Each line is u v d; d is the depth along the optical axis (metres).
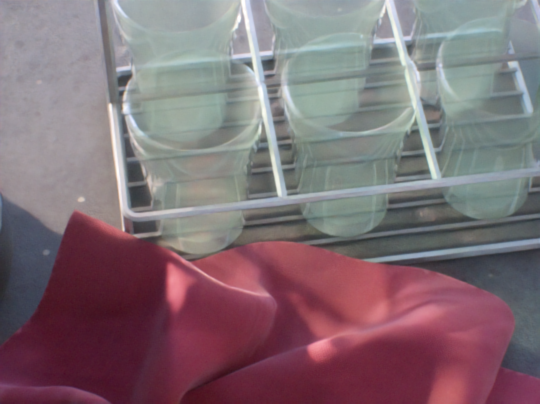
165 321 0.667
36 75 0.798
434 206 0.748
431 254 0.725
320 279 0.716
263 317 0.684
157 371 0.660
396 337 0.672
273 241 0.725
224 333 0.672
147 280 0.683
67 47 0.810
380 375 0.671
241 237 0.737
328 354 0.669
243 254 0.722
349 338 0.673
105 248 0.683
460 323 0.679
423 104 0.780
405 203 0.742
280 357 0.673
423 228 0.733
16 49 0.809
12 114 0.782
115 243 0.681
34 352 0.696
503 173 0.684
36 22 0.821
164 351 0.661
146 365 0.674
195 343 0.664
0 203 0.703
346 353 0.669
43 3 0.829
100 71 0.800
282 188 0.679
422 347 0.671
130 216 0.670
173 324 0.663
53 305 0.701
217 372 0.678
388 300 0.701
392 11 0.743
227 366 0.680
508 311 0.693
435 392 0.665
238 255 0.721
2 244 0.700
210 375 0.675
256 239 0.736
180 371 0.656
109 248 0.682
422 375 0.669
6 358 0.694
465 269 0.726
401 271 0.709
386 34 0.816
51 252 0.731
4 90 0.792
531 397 0.681
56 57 0.806
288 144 0.765
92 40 0.813
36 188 0.754
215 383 0.672
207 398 0.673
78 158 0.765
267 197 0.745
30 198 0.750
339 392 0.669
